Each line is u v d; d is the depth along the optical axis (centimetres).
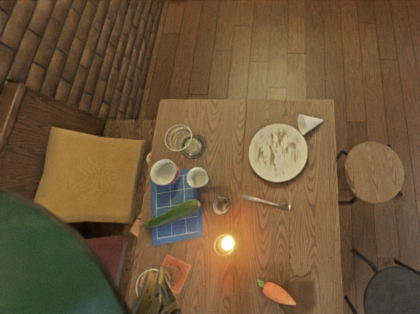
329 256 93.0
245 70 199.6
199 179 99.7
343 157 180.1
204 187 99.5
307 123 103.3
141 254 91.0
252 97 192.5
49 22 113.8
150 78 194.9
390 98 195.8
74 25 127.7
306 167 103.3
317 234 95.4
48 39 113.5
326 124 109.4
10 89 94.2
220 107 110.4
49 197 100.2
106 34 150.9
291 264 91.8
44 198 99.3
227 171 101.8
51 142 106.4
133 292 86.9
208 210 96.8
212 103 110.9
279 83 196.9
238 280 89.5
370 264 122.7
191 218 95.4
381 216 168.1
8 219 14.5
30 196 98.3
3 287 11.8
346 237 163.3
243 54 204.1
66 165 105.7
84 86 135.6
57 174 103.1
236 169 102.2
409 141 185.3
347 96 195.2
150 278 57.1
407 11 223.2
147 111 186.3
